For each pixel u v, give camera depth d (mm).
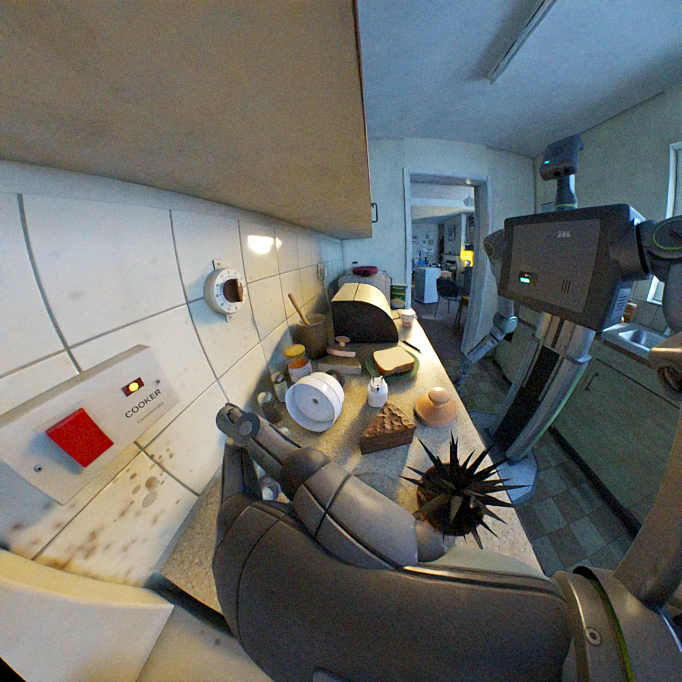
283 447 64
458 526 99
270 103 81
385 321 637
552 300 325
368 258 1559
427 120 936
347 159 185
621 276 167
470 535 110
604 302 196
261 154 145
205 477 163
